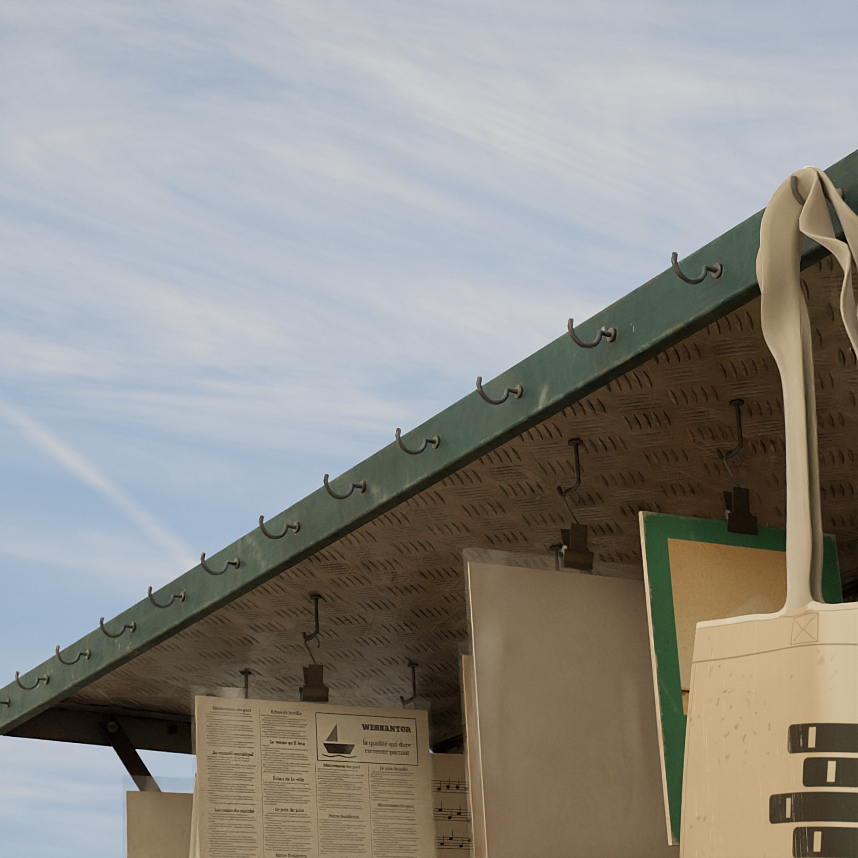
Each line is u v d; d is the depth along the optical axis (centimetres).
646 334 170.2
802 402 147.4
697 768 149.4
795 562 146.2
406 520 223.9
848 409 196.4
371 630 263.2
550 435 201.3
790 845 140.3
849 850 137.3
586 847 191.0
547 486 214.7
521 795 189.3
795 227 150.4
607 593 200.8
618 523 226.0
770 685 145.1
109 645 258.2
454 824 275.8
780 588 191.3
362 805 245.0
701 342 181.3
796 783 141.0
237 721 240.5
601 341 175.6
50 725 295.0
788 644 144.6
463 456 192.4
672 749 180.0
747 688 147.1
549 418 197.2
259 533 226.6
